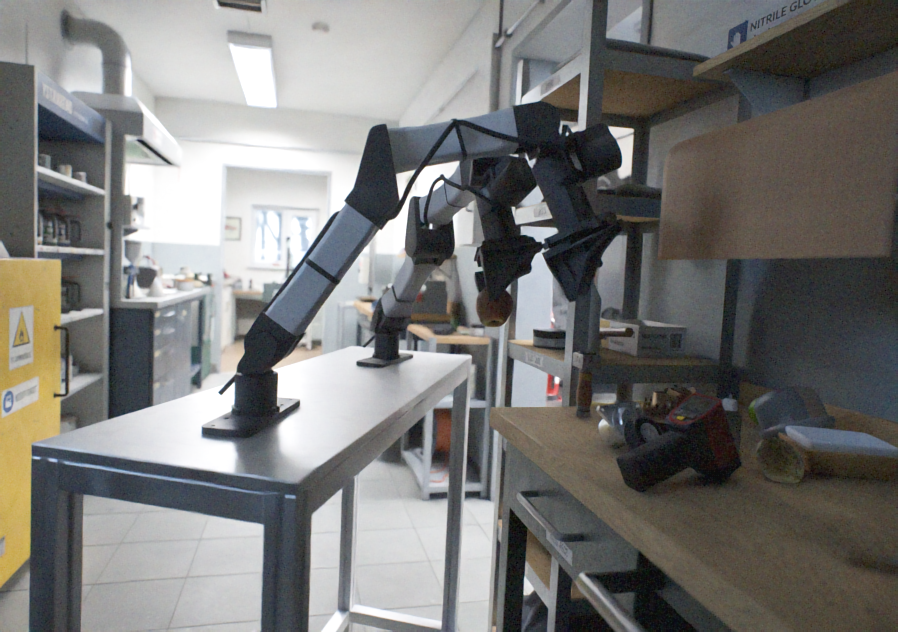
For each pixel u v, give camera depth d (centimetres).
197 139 566.5
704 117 146.3
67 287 280.1
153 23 386.0
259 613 189.1
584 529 80.9
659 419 93.7
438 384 123.2
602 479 76.2
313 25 374.6
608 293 995.8
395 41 397.9
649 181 168.8
